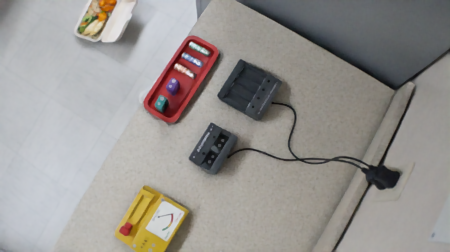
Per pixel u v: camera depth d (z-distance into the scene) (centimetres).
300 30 104.3
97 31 189.9
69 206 177.5
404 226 56.7
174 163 90.9
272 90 91.3
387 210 67.0
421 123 74.0
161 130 92.2
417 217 54.2
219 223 88.6
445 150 57.0
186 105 92.4
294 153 92.0
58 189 178.8
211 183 90.2
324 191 90.5
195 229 88.2
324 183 90.9
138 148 91.3
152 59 192.0
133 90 188.8
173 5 197.7
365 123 93.8
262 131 92.8
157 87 93.0
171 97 93.4
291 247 87.9
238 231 88.3
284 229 88.7
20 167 180.2
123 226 84.4
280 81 91.8
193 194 89.7
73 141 183.4
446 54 79.1
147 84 189.5
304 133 93.0
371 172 72.3
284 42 97.1
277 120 93.4
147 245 84.5
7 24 194.2
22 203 176.9
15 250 172.3
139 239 84.7
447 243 42.2
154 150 91.3
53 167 180.7
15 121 184.4
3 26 193.9
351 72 96.1
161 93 93.5
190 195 89.6
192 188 89.9
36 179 179.4
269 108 93.9
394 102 91.0
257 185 90.4
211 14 98.1
